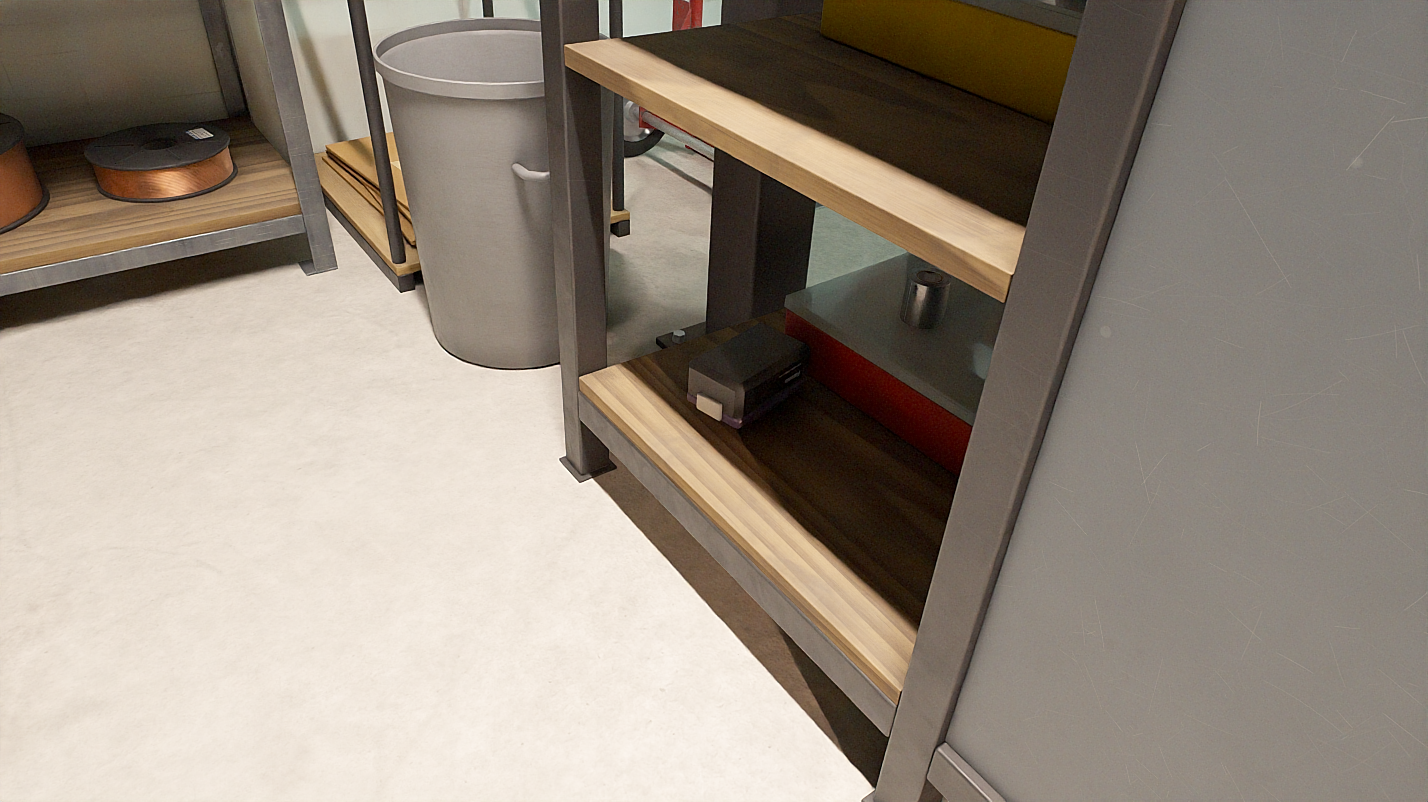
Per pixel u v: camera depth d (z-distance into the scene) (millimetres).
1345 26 337
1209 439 432
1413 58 324
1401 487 370
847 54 823
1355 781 425
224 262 1489
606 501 1067
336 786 766
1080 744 564
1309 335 381
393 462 1105
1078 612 532
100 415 1152
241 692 835
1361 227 353
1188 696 487
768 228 1155
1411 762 402
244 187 1441
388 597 934
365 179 1623
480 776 779
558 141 867
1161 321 433
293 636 889
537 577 966
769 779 790
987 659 611
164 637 880
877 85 750
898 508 859
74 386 1198
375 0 1740
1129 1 389
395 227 1384
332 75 1762
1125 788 545
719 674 876
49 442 1105
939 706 654
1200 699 482
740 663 888
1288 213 373
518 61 1288
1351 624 404
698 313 1428
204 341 1299
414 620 912
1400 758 405
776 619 810
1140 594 492
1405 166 335
